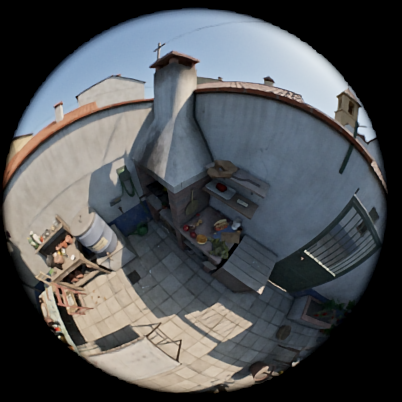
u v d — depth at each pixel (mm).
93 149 845
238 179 811
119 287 1227
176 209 1039
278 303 1010
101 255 1106
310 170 477
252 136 700
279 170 681
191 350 555
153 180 1682
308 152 433
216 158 1076
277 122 495
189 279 1523
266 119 540
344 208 286
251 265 1003
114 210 1513
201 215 1425
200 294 1339
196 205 1268
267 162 727
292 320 594
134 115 997
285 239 886
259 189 749
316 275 601
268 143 639
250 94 487
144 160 1081
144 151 1076
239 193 1098
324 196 440
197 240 1143
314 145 371
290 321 606
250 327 800
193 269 1654
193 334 807
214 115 804
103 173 1111
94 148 849
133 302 1096
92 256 1295
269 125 553
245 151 818
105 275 1307
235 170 839
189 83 629
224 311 1104
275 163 679
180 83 584
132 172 1473
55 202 614
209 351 532
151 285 1382
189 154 913
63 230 791
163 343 621
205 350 553
